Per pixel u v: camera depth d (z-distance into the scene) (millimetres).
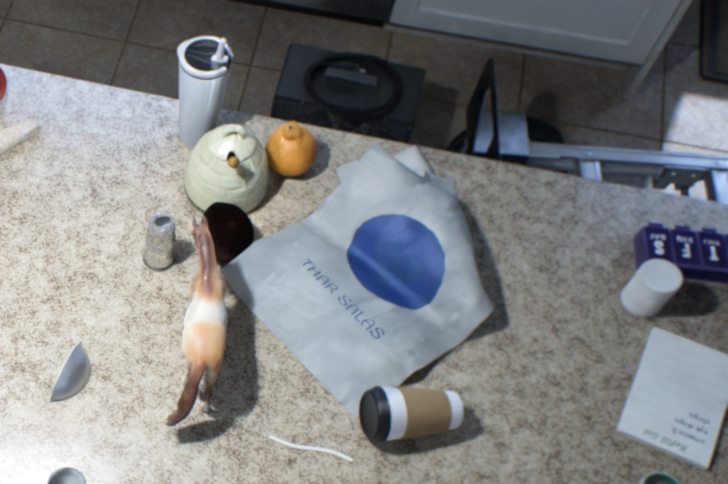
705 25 2893
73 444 1359
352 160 1568
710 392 1366
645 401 1362
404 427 1309
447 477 1326
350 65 2433
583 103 2789
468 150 2369
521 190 1534
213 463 1342
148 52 2916
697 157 2351
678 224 1499
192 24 2962
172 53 2912
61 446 1359
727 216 1503
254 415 1373
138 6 3002
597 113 2772
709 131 2734
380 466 1335
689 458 1324
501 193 1532
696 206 1513
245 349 1420
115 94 1641
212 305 1312
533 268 1470
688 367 1384
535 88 2818
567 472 1326
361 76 2422
